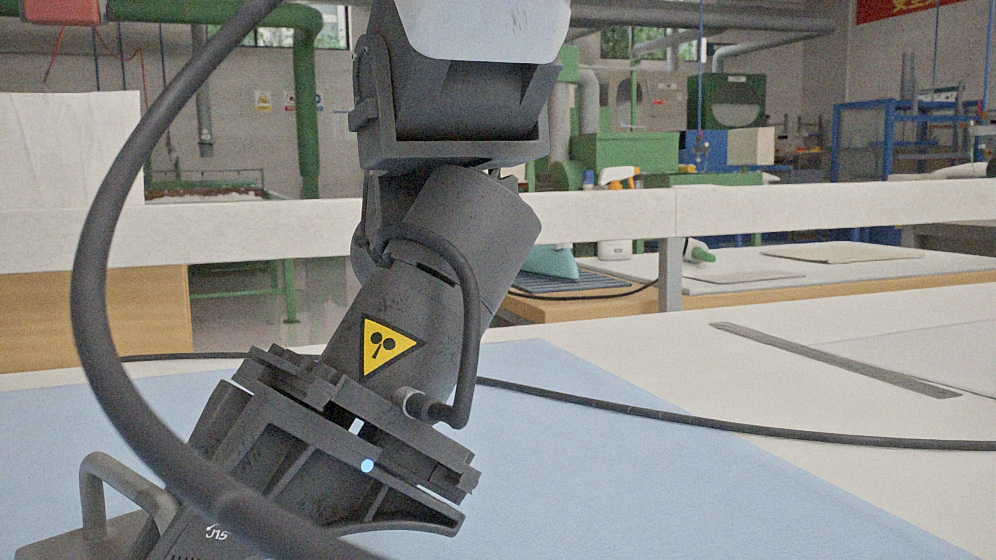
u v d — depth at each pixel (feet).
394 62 1.072
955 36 33.362
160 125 0.688
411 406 0.987
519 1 0.976
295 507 1.008
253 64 32.490
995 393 2.136
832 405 2.077
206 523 0.954
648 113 36.240
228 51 0.774
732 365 2.502
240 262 27.066
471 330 0.970
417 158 1.103
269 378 1.026
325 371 0.956
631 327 3.107
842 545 1.320
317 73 33.412
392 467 1.045
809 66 41.467
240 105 32.520
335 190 34.298
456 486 1.057
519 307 4.771
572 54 18.190
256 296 21.622
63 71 30.175
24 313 4.156
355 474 1.045
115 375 0.461
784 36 33.766
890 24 36.447
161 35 31.079
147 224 3.419
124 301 4.316
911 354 2.582
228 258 3.553
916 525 1.391
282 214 3.609
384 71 1.076
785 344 2.739
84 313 0.509
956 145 26.437
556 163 18.311
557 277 5.255
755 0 40.248
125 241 3.398
